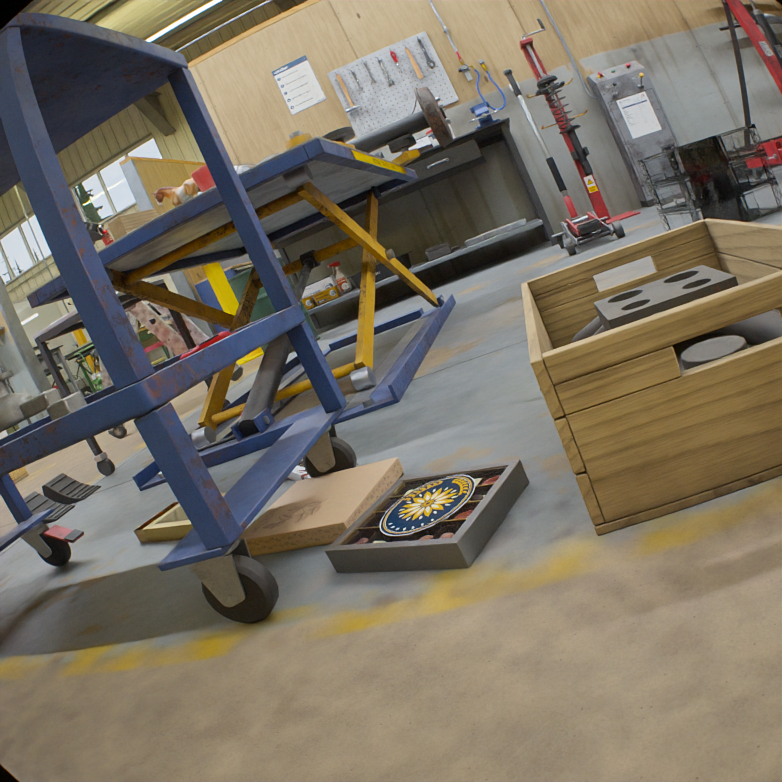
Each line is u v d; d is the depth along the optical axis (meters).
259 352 4.980
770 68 3.031
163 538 1.167
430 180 4.184
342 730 0.475
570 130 3.949
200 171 1.579
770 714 0.315
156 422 0.606
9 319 5.576
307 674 0.573
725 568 0.477
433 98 2.287
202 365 0.709
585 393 0.569
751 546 0.486
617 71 3.956
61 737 0.581
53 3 5.381
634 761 0.335
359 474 1.003
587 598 0.523
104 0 6.159
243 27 8.606
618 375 0.559
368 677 0.535
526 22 4.100
